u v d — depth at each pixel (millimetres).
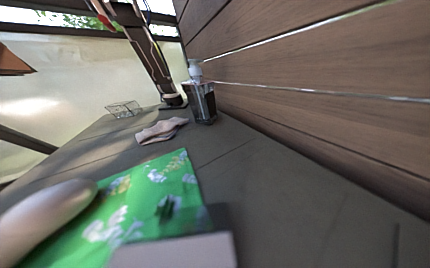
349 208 105
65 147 244
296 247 85
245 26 209
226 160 174
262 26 183
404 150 117
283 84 198
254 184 133
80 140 268
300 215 102
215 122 307
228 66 313
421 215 128
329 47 129
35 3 301
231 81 334
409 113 105
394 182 134
